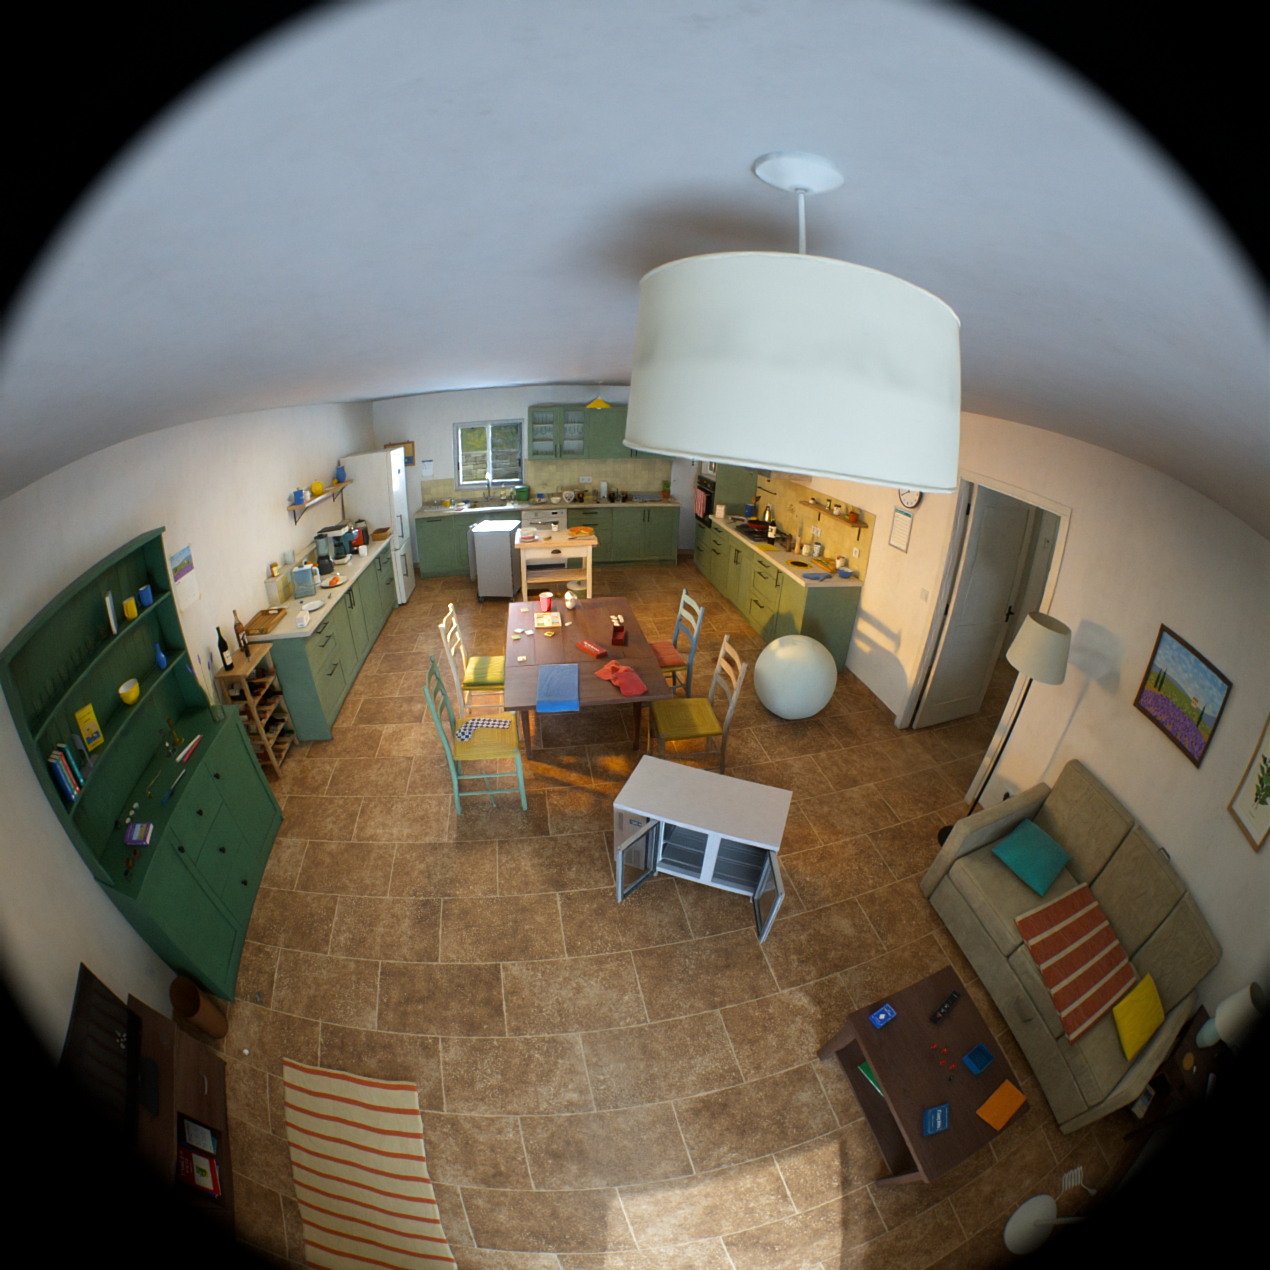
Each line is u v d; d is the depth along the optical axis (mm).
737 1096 1375
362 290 679
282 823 2475
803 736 3642
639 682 2768
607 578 6533
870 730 3706
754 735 3652
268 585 3184
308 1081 1075
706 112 211
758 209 432
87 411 418
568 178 362
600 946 2089
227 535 2548
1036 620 2063
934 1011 1264
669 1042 1637
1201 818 943
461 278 749
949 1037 1135
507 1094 1339
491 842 2634
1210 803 897
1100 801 1649
